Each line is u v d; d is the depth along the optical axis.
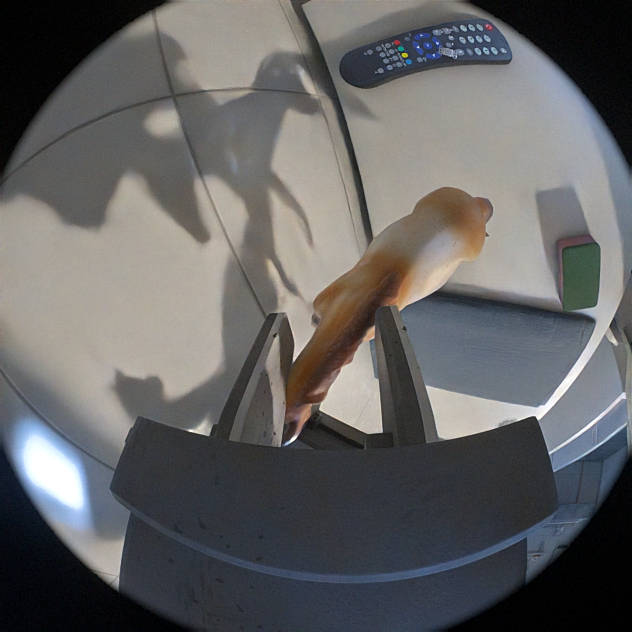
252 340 0.202
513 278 0.233
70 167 0.052
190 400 0.154
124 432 0.105
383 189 0.274
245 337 0.195
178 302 0.139
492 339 0.290
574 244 0.131
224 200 0.152
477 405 0.426
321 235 0.260
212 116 0.119
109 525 0.067
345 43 0.137
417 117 0.181
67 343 0.074
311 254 0.251
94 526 0.053
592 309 0.152
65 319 0.073
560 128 0.073
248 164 0.160
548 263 0.184
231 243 0.167
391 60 0.127
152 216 0.111
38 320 0.055
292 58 0.149
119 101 0.057
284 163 0.191
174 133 0.102
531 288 0.220
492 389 0.345
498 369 0.313
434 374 0.420
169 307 0.134
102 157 0.068
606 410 0.307
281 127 0.175
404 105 0.177
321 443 0.169
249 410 0.054
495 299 0.270
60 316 0.069
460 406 0.465
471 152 0.174
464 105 0.138
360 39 0.125
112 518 0.074
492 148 0.154
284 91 0.162
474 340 0.315
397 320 0.078
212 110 0.116
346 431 0.193
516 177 0.156
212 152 0.131
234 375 0.189
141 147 0.088
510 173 0.159
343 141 0.262
